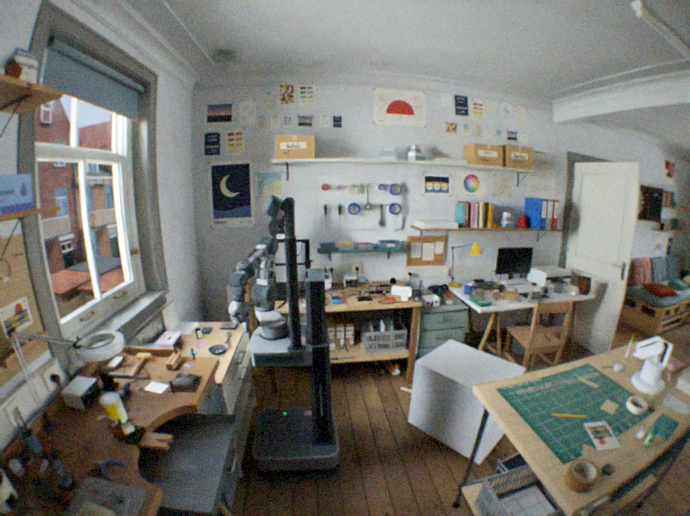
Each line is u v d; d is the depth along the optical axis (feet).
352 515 4.316
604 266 8.403
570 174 9.478
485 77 7.446
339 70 7.649
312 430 5.519
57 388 2.768
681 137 7.708
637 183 6.783
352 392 8.002
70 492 1.580
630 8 2.512
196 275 8.599
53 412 2.466
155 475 2.433
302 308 7.324
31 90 1.695
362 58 6.854
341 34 5.556
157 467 2.545
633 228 7.121
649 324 9.155
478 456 5.054
